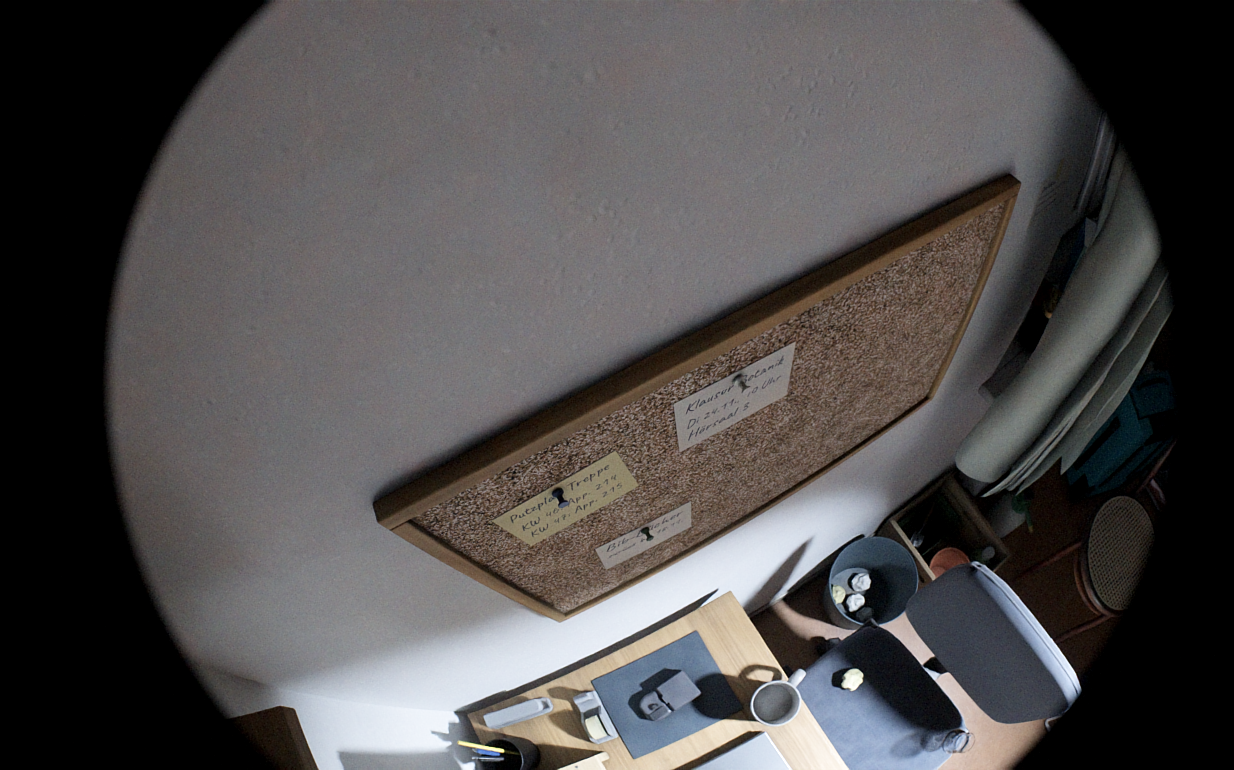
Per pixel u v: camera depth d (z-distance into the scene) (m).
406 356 0.255
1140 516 1.043
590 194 0.239
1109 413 0.580
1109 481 1.393
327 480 0.287
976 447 0.712
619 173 0.238
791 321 0.380
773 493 0.659
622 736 0.837
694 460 0.471
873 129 0.288
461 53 0.162
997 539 1.361
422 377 0.270
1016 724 1.153
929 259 0.417
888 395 0.613
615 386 0.339
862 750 0.917
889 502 1.320
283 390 0.227
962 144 0.339
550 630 0.712
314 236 0.184
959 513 1.523
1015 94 0.320
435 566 0.423
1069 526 1.491
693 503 0.548
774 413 0.480
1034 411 0.560
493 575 0.448
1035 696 0.603
